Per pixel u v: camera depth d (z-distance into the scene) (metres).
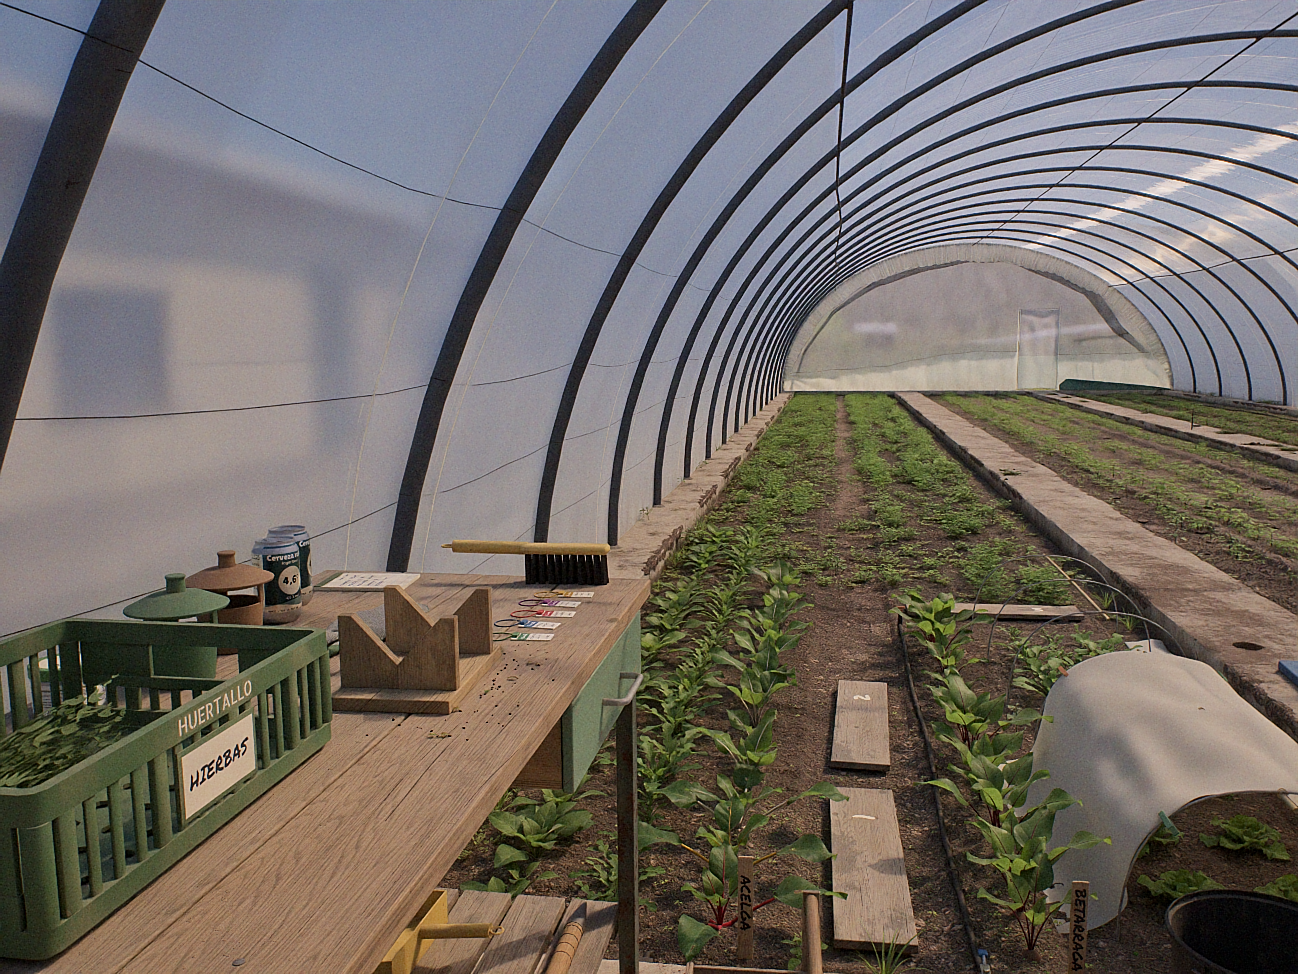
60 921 0.688
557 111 2.725
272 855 0.832
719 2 3.115
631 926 1.853
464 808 0.913
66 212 1.275
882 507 8.114
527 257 3.136
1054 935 2.313
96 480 1.642
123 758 0.745
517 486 4.153
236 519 2.098
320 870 0.807
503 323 3.231
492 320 3.111
